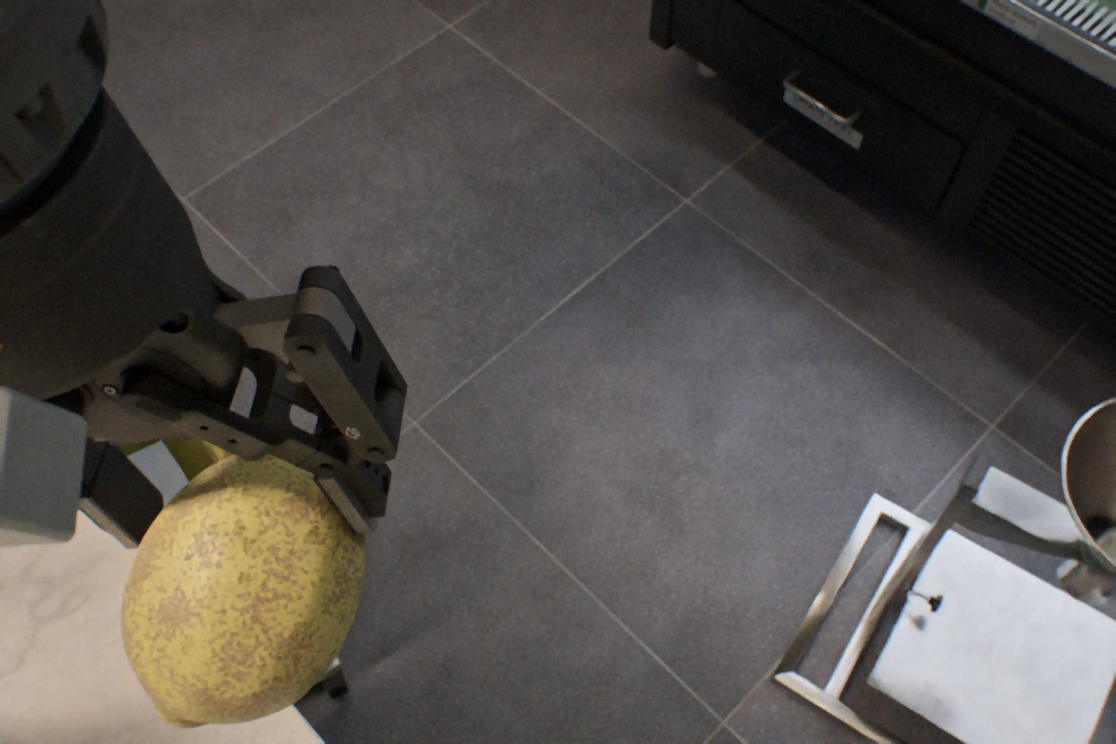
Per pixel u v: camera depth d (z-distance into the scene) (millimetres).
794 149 1872
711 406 1604
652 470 1549
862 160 1705
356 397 292
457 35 2029
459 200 1817
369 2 2080
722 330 1675
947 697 1289
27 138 210
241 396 1620
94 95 231
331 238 1777
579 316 1691
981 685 1296
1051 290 1610
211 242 1774
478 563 1477
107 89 1962
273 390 313
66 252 237
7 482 191
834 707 1351
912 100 1560
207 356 283
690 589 1455
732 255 1752
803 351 1654
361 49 2012
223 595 329
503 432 1584
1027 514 1065
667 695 1381
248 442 303
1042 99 1388
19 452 195
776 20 1662
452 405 1609
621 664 1403
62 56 212
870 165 1698
